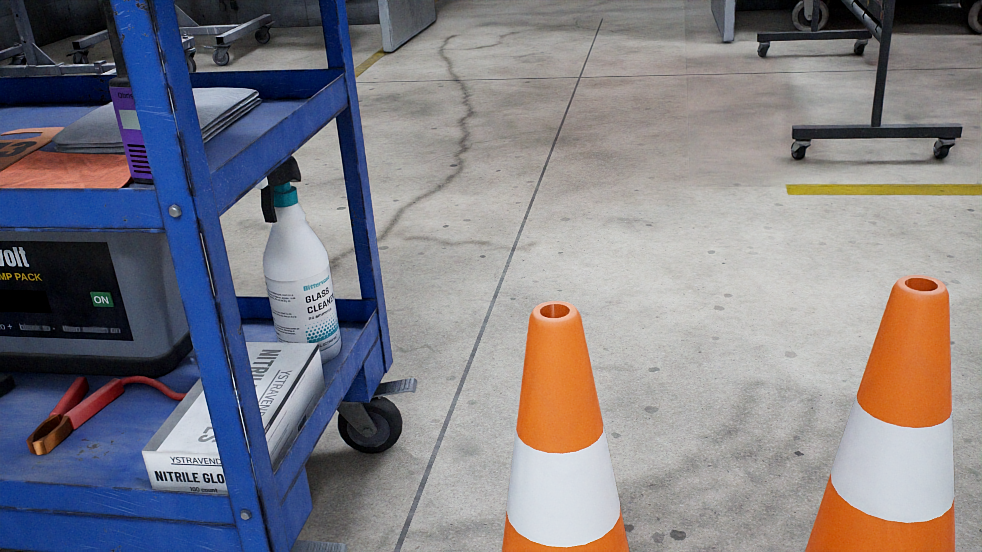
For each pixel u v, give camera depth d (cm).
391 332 177.9
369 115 322.3
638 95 321.8
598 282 191.4
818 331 167.2
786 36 352.0
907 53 349.7
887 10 227.8
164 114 78.9
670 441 140.5
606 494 89.2
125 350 127.8
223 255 87.6
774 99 305.5
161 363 128.2
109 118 111.7
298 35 471.8
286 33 479.4
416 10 444.2
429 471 137.8
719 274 190.9
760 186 234.6
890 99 296.3
